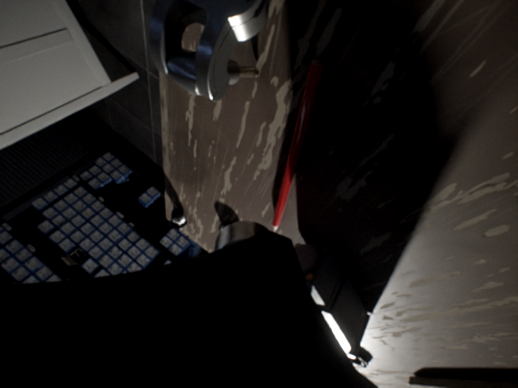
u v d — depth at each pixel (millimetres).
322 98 159
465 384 255
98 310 52
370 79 137
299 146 183
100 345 51
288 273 94
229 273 81
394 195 173
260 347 56
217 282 76
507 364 215
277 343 70
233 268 83
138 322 57
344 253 243
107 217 1910
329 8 127
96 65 1408
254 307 75
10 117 1183
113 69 1727
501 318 188
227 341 64
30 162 2760
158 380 51
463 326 216
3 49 1120
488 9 99
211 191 309
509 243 150
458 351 240
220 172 273
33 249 1677
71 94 1349
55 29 1245
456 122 127
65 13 1259
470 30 105
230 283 78
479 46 106
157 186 2119
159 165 2254
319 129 174
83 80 1378
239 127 215
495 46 104
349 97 149
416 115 135
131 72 1637
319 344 69
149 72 1540
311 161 195
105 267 1747
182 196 365
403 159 154
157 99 1664
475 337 216
